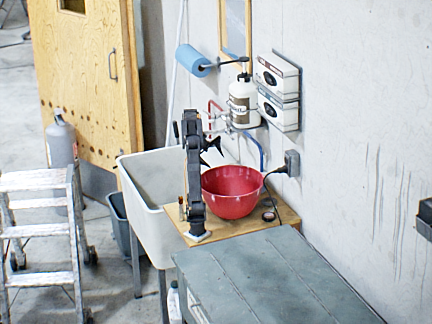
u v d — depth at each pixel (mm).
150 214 3242
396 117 2264
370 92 2390
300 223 3068
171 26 4398
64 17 4703
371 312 2429
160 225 3264
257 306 2497
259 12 3144
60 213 4890
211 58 3813
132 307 3936
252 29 3244
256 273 2682
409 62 2154
